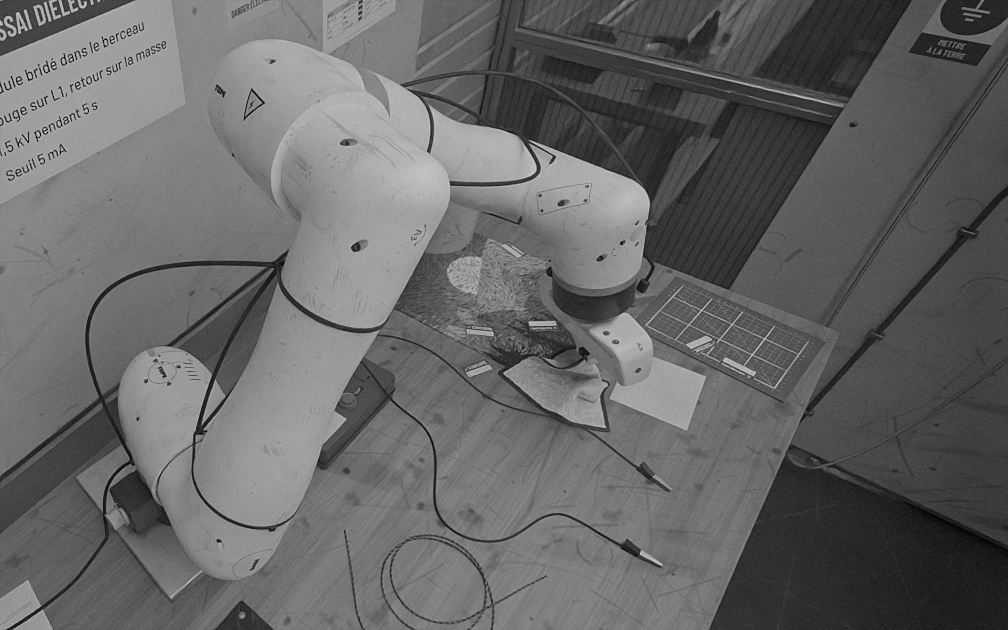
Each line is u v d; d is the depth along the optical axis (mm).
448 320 1228
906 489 1777
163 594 905
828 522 1816
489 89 1923
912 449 1710
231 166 1068
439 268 1328
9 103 733
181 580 899
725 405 1073
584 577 895
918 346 1572
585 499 972
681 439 1033
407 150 497
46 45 736
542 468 1009
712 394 1088
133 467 1026
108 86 820
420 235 511
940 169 1372
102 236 925
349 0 1106
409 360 1169
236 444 639
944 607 1658
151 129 905
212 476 665
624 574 895
